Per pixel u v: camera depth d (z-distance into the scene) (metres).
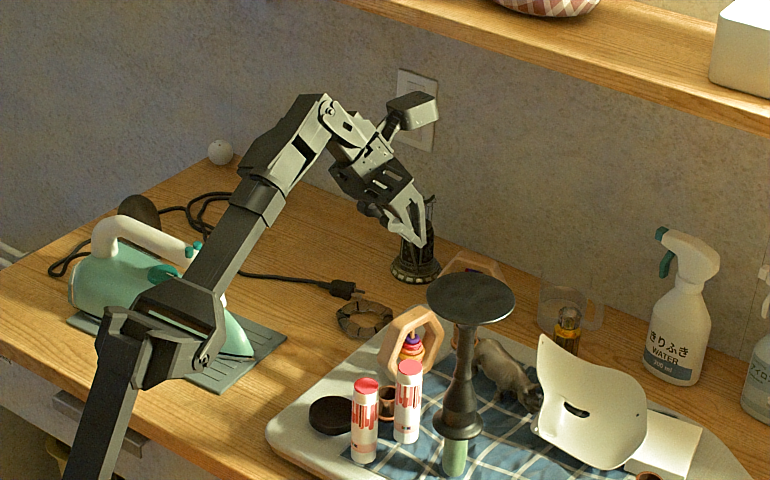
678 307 1.636
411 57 1.860
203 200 2.034
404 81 1.879
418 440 1.521
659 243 1.743
